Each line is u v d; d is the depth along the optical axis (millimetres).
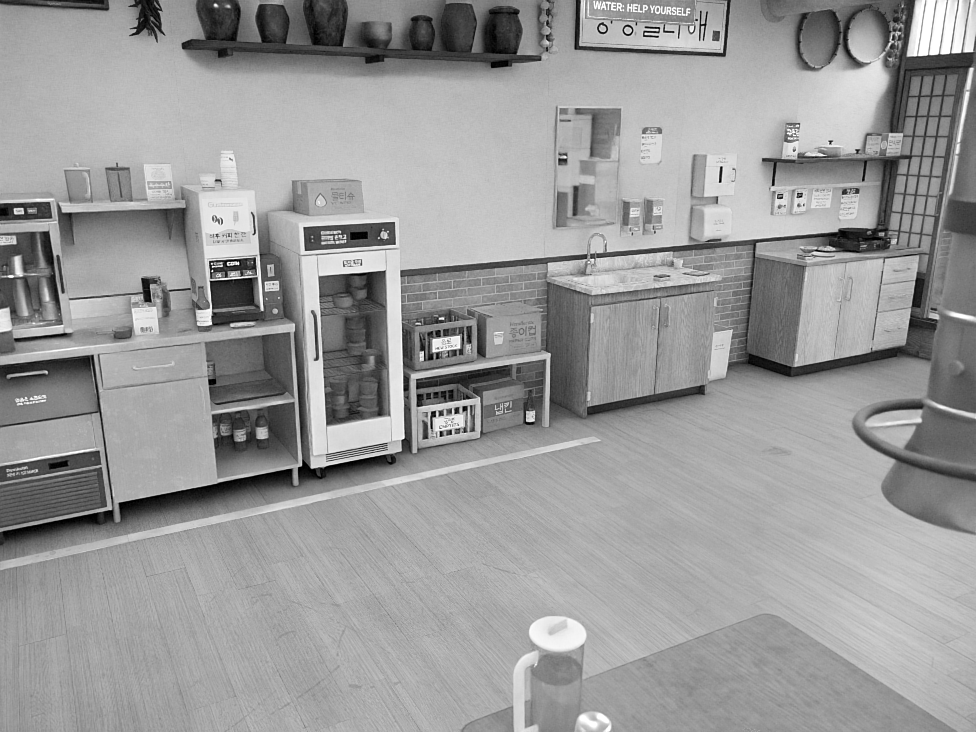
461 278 5046
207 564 3486
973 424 951
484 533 3750
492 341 4805
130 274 4148
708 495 4139
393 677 2784
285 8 4184
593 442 4812
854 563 3513
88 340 3649
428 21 4372
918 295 6498
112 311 4108
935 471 916
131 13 3872
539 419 5178
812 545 3658
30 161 3827
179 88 4045
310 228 3886
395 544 3651
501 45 4585
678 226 5758
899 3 6234
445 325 4583
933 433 986
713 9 5427
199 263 3926
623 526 3819
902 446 4775
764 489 4209
